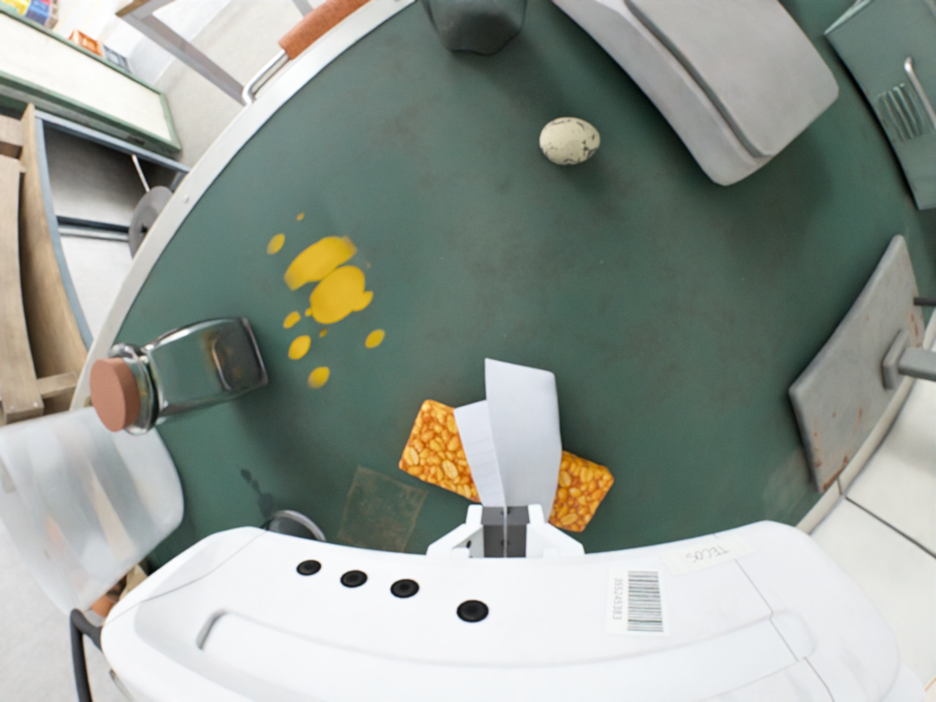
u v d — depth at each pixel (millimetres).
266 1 937
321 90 179
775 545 65
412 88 176
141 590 51
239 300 198
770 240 168
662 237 175
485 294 187
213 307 200
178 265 199
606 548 199
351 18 176
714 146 138
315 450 205
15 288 234
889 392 150
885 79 98
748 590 54
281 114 182
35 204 282
